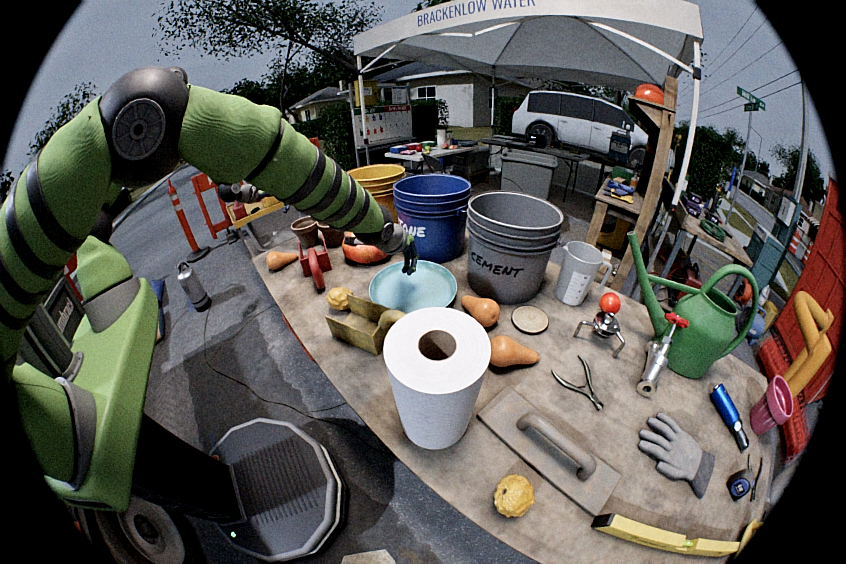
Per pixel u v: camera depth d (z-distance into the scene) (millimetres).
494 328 582
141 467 224
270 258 778
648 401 355
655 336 461
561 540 196
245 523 459
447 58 2998
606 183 1779
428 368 254
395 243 467
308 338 573
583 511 226
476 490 297
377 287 712
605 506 219
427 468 335
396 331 298
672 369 390
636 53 1489
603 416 361
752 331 860
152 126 91
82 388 108
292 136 213
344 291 626
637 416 337
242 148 168
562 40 2205
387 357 267
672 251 1083
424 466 338
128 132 76
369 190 867
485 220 547
